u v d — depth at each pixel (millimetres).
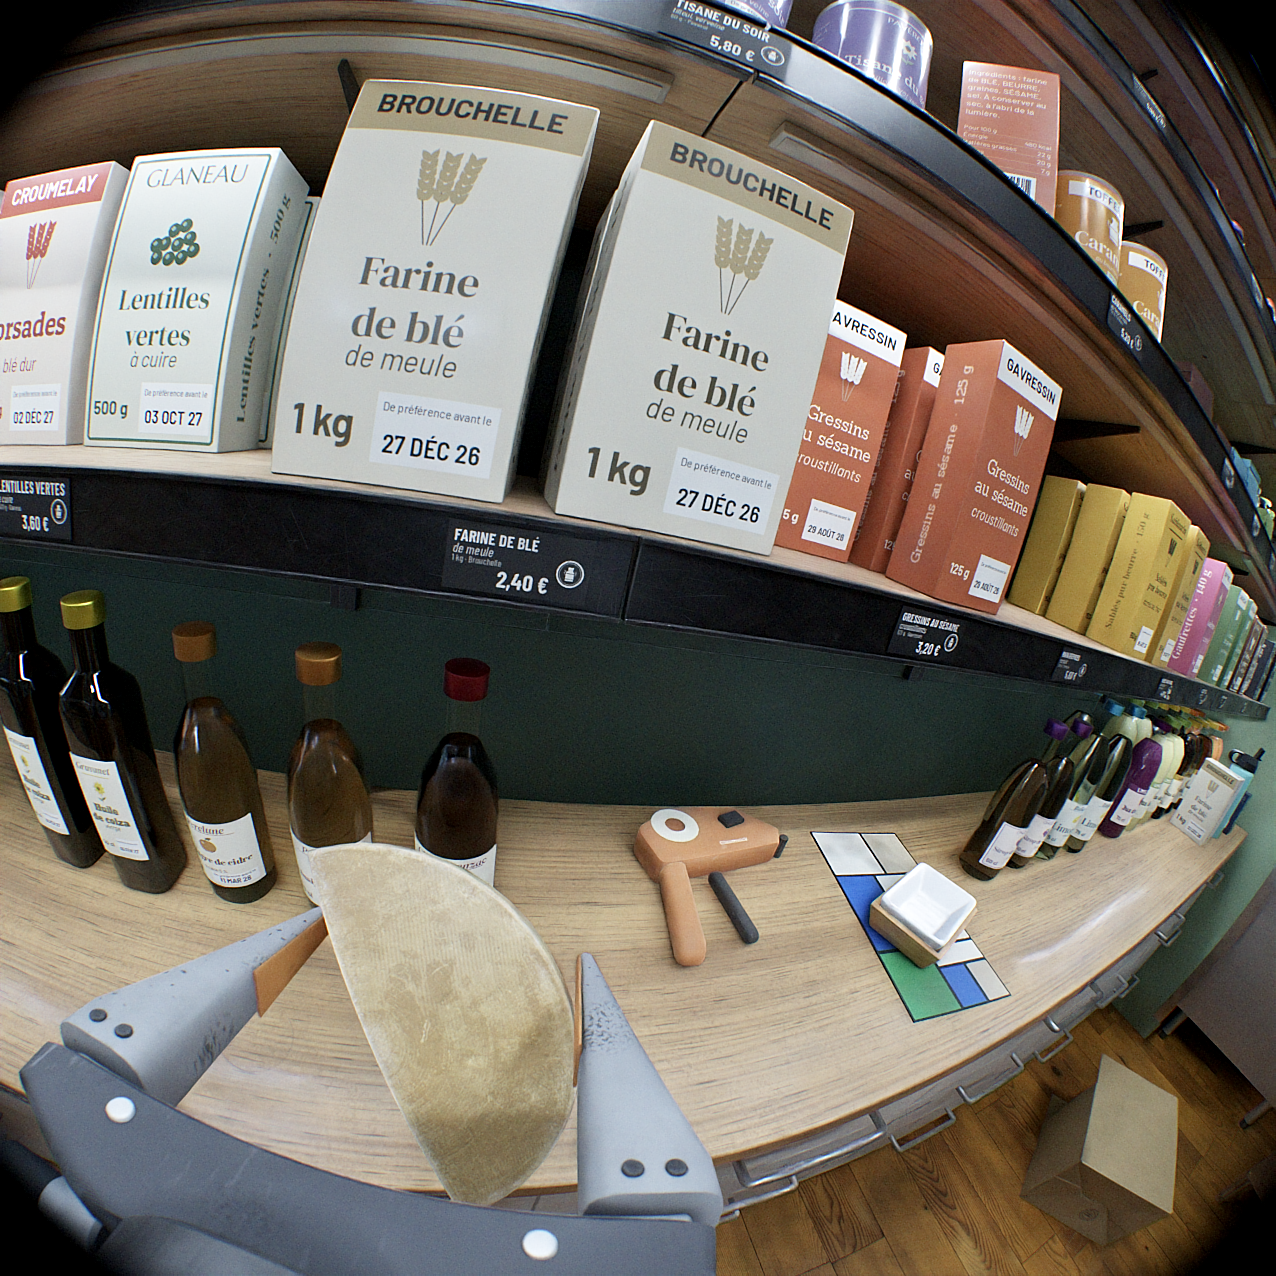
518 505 218
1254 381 380
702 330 196
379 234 153
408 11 104
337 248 150
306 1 78
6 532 120
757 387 213
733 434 218
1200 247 250
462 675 309
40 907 204
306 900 353
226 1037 79
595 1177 64
